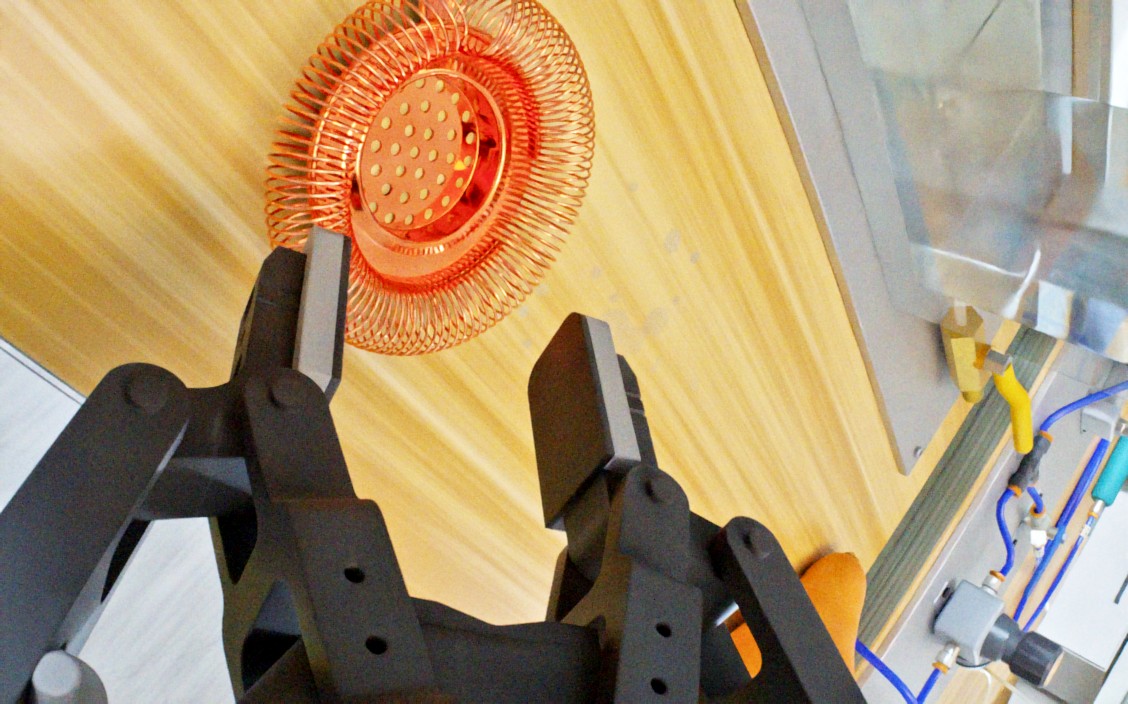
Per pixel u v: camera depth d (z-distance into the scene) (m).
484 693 0.108
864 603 0.560
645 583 0.126
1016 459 0.600
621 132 0.263
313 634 0.098
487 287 0.245
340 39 0.194
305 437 0.121
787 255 0.348
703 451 0.356
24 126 0.155
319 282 0.145
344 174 0.197
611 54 0.250
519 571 0.303
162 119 0.173
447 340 0.222
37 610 0.086
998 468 0.581
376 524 0.110
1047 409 0.614
